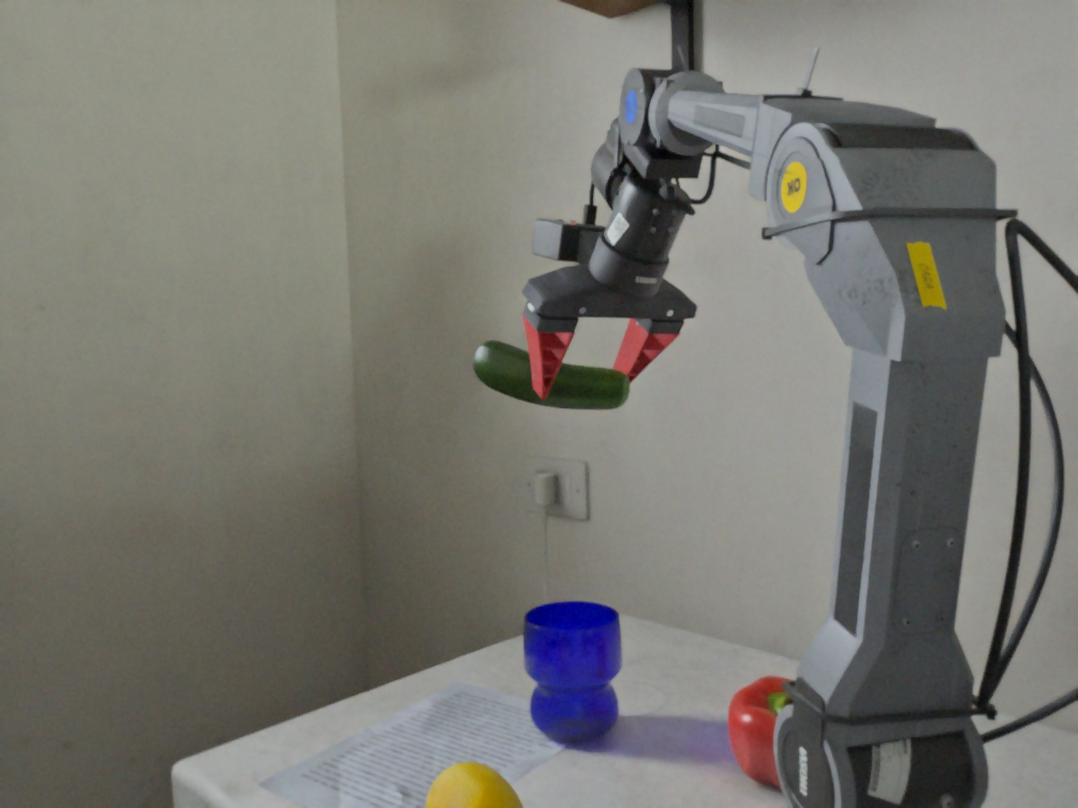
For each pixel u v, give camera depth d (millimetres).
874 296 383
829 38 908
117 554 1286
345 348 1547
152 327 1310
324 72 1500
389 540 1521
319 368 1512
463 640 1400
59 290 1220
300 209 1476
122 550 1291
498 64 1247
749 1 968
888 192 387
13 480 1188
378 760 724
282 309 1459
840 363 926
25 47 1182
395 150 1426
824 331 935
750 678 870
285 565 1478
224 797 678
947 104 833
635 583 1143
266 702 1463
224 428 1394
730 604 1044
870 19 878
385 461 1512
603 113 1122
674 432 1082
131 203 1284
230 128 1386
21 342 1189
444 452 1398
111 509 1278
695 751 724
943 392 384
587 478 1186
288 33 1451
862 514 407
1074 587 790
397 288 1451
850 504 416
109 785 1290
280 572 1472
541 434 1243
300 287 1481
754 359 996
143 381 1304
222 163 1378
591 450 1179
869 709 414
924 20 842
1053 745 720
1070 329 777
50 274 1211
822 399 943
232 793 680
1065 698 451
